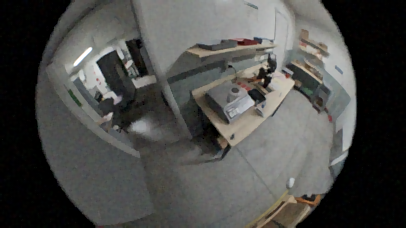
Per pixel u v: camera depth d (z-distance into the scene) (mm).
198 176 1052
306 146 755
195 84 871
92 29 631
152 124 1866
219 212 565
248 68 1075
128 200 416
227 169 1061
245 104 668
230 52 807
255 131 1396
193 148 1399
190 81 824
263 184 715
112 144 827
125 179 646
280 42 1087
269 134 1273
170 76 706
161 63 606
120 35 2656
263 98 743
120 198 349
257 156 1078
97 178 286
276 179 678
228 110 637
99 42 1681
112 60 1655
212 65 818
